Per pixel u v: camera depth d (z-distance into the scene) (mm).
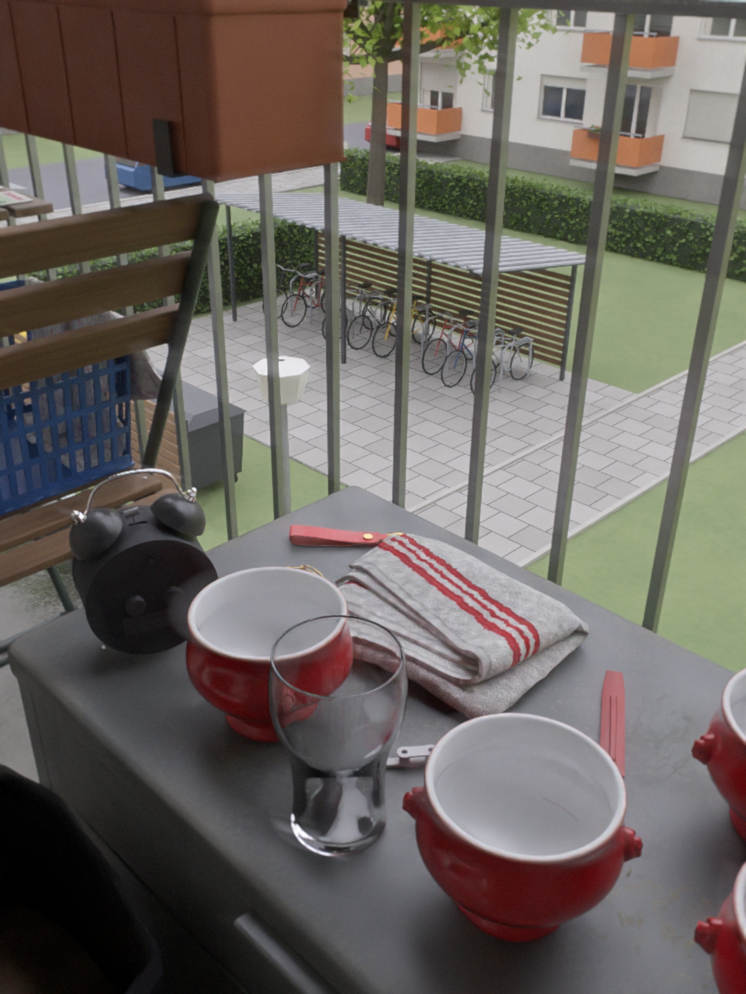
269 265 1179
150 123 918
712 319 792
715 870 643
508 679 783
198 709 774
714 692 799
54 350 1023
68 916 850
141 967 730
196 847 677
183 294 1081
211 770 716
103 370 1153
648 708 781
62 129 1035
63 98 1012
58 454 1155
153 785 705
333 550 983
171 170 901
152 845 758
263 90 877
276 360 1242
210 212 1000
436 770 594
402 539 942
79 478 1192
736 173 735
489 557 975
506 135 879
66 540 1087
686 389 828
